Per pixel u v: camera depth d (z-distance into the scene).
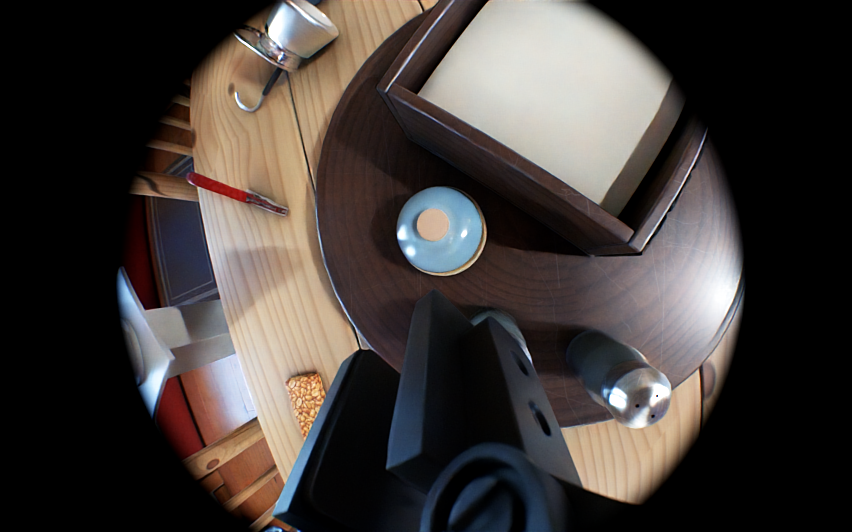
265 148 0.312
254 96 0.313
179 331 0.456
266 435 0.329
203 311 0.537
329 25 0.257
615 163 0.160
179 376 1.353
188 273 1.292
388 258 0.247
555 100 0.165
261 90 0.311
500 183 0.192
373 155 0.246
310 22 0.228
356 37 0.284
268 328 0.320
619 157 0.159
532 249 0.223
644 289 0.207
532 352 0.226
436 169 0.235
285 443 0.324
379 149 0.245
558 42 0.162
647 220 0.137
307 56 0.273
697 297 0.198
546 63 0.165
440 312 0.054
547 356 0.224
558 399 0.223
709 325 0.196
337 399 0.053
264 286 0.318
